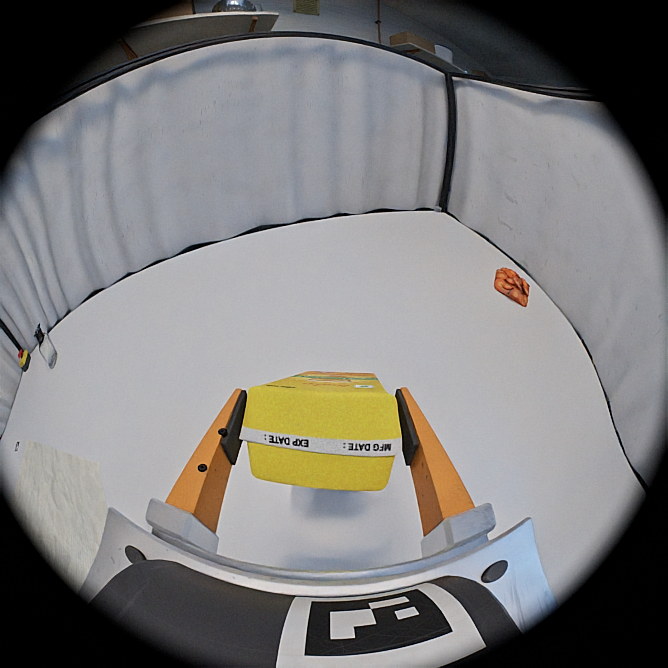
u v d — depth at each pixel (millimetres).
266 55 202
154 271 490
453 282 449
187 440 245
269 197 554
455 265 494
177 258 520
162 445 235
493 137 381
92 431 217
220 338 351
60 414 204
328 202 610
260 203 566
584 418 208
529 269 510
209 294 420
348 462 84
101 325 372
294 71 286
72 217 260
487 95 234
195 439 247
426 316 383
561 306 410
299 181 554
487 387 292
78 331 360
